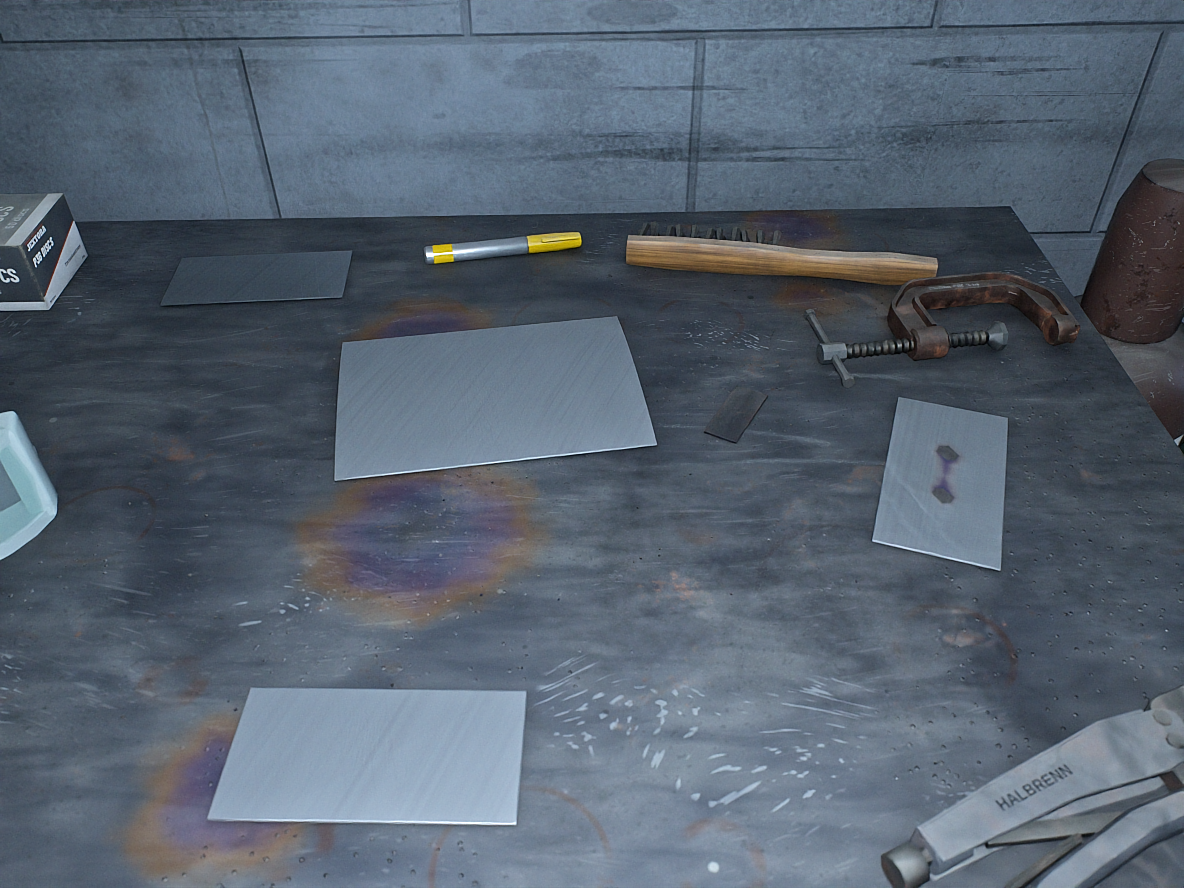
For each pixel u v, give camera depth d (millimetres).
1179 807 464
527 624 574
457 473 672
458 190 955
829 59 877
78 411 727
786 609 580
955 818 460
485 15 849
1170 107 909
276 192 955
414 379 737
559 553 616
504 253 879
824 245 893
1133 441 688
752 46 869
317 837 478
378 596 591
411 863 468
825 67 881
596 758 508
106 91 889
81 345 790
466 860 469
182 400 736
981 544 613
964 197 966
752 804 488
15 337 800
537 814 486
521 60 874
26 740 521
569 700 535
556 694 538
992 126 919
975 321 800
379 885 460
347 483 666
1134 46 873
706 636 566
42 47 863
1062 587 590
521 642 564
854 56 875
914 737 515
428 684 544
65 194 954
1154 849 469
